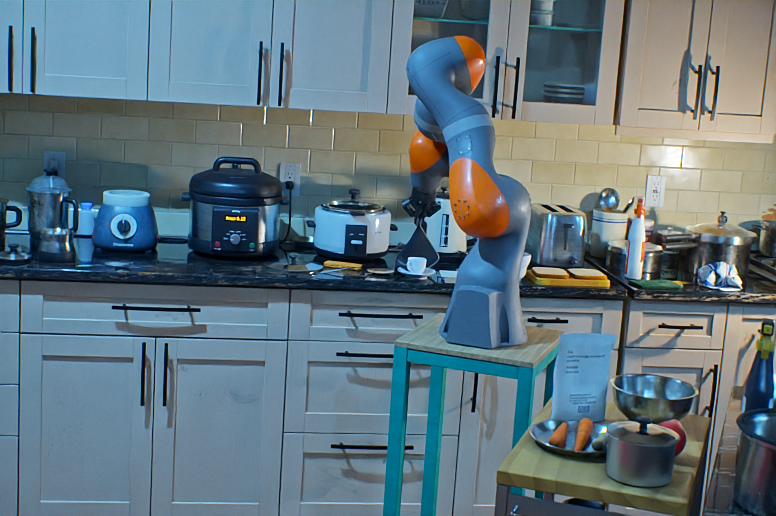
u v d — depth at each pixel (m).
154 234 3.997
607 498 2.301
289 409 3.867
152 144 4.249
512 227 3.290
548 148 4.441
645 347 4.011
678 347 4.005
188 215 4.312
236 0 3.887
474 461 3.985
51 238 3.737
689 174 4.533
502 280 3.292
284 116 4.292
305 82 3.965
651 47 4.098
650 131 4.165
